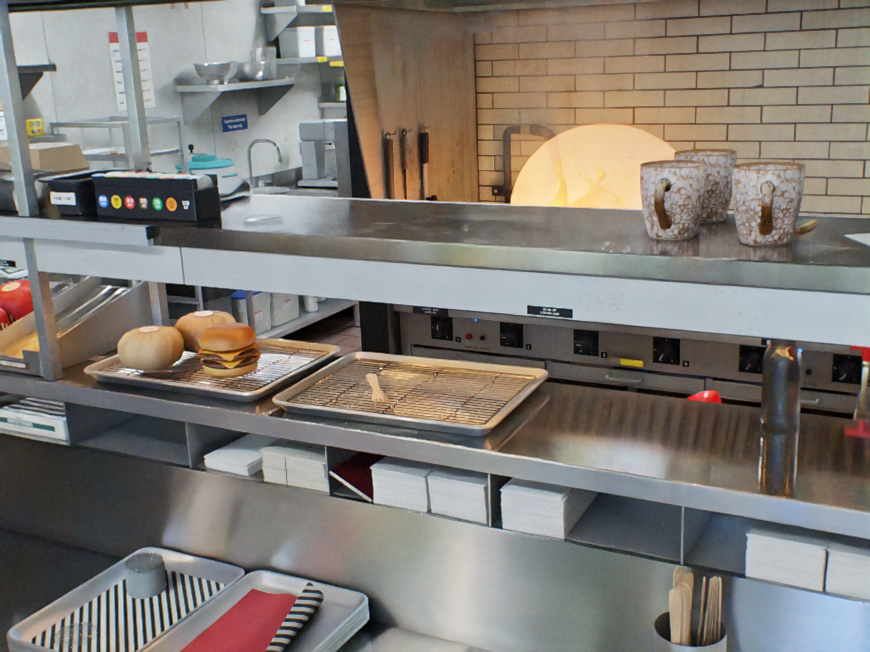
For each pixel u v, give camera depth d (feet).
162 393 6.135
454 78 14.028
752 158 13.111
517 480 5.208
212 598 5.720
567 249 4.614
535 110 14.277
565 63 13.915
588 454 4.981
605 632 5.022
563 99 14.052
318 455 5.688
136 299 7.201
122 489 6.383
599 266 4.557
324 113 24.757
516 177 14.661
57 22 17.724
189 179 5.700
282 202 6.337
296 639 5.380
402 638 5.523
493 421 5.449
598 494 5.495
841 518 4.344
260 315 20.171
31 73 16.650
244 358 6.155
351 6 11.690
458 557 5.320
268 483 5.816
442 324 12.766
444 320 12.791
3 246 6.352
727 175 4.996
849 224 4.878
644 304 4.526
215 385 6.051
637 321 4.561
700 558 4.796
